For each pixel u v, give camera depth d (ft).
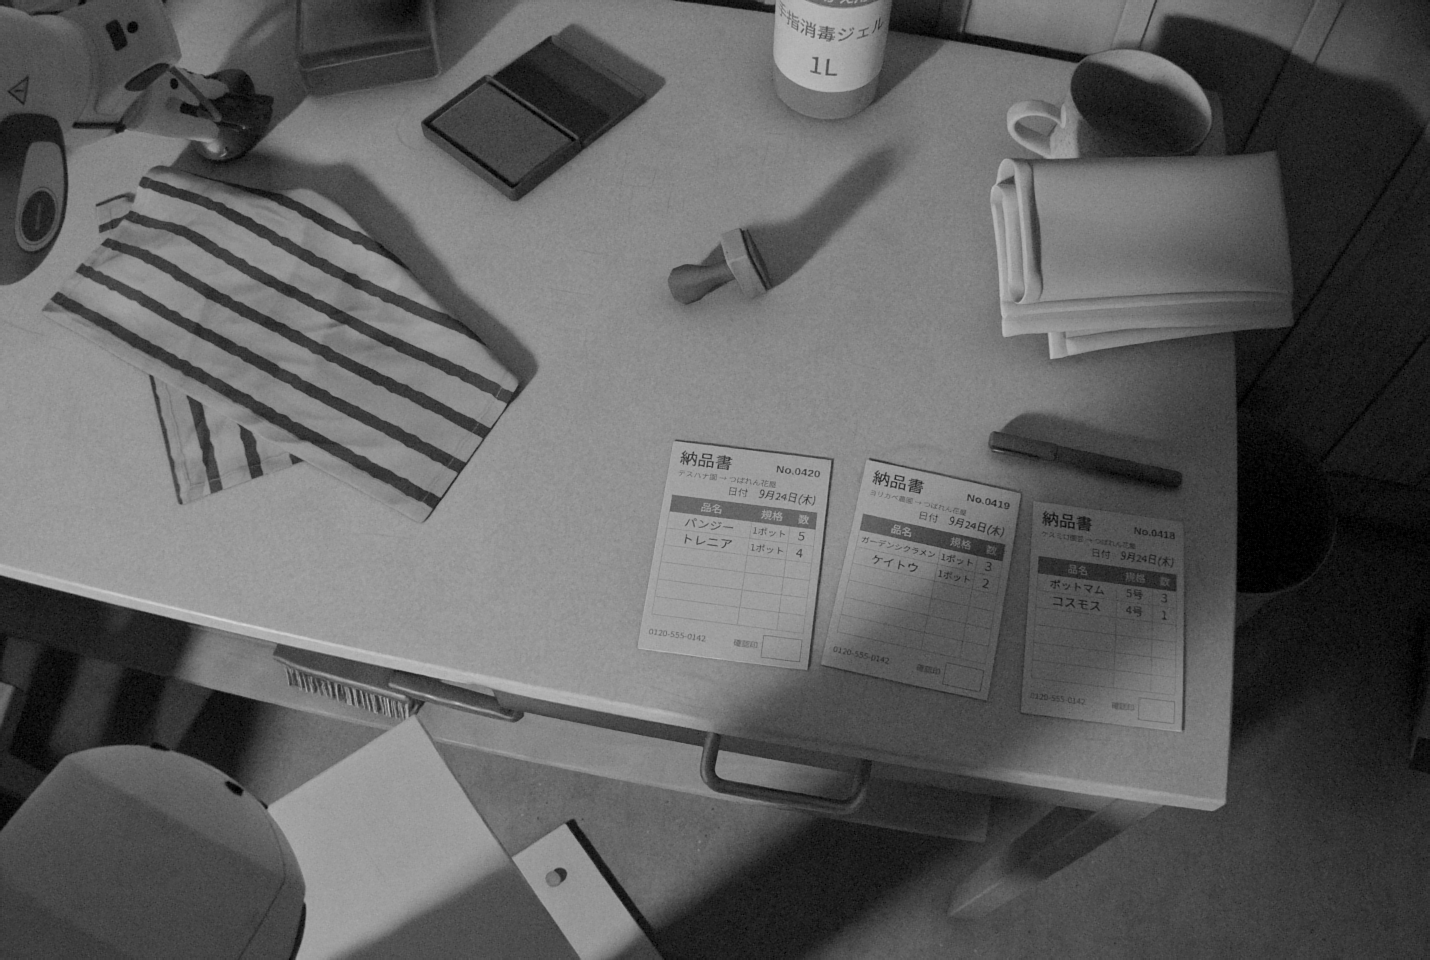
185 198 3.007
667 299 2.949
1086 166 2.701
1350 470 5.011
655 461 2.753
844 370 2.862
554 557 2.648
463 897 2.303
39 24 2.294
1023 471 2.746
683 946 4.548
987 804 4.192
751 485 2.723
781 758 2.781
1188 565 2.642
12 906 1.078
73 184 3.138
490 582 2.620
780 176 3.124
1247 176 2.800
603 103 3.225
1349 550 5.297
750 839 4.740
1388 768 4.831
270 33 3.388
